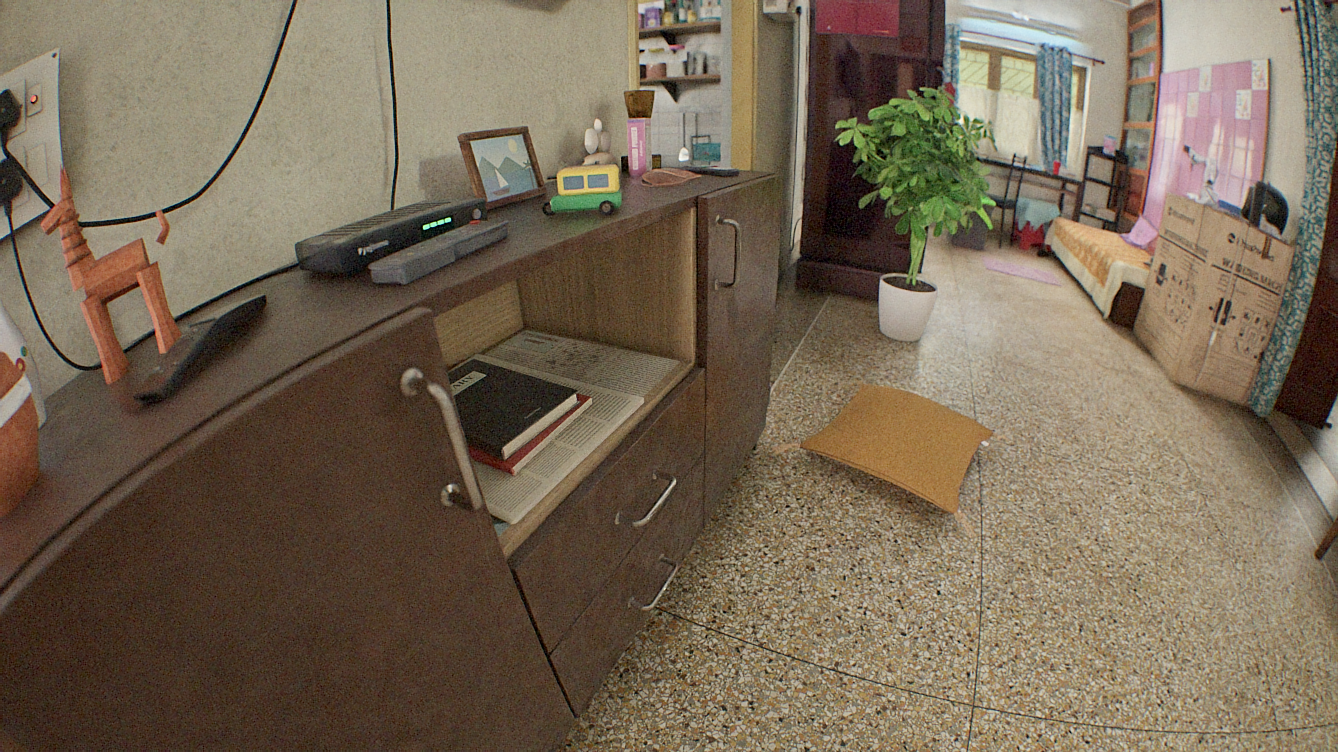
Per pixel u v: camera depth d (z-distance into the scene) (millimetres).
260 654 207
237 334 286
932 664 761
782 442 1368
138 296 316
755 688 757
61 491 119
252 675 200
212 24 277
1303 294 969
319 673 250
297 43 393
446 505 349
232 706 183
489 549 408
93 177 221
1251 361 1351
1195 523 926
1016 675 706
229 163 379
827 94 1968
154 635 141
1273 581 657
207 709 165
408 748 332
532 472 550
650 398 699
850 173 2113
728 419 978
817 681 760
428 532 338
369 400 272
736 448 1084
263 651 210
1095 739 547
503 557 428
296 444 228
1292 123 861
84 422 178
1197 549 848
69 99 151
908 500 1146
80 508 114
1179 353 1611
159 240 249
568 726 619
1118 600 792
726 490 1089
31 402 117
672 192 693
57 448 149
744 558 1016
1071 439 1324
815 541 1049
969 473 1219
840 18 1729
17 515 93
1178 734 477
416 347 299
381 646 303
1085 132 3437
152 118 264
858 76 1863
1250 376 1378
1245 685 477
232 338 280
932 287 1887
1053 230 3508
